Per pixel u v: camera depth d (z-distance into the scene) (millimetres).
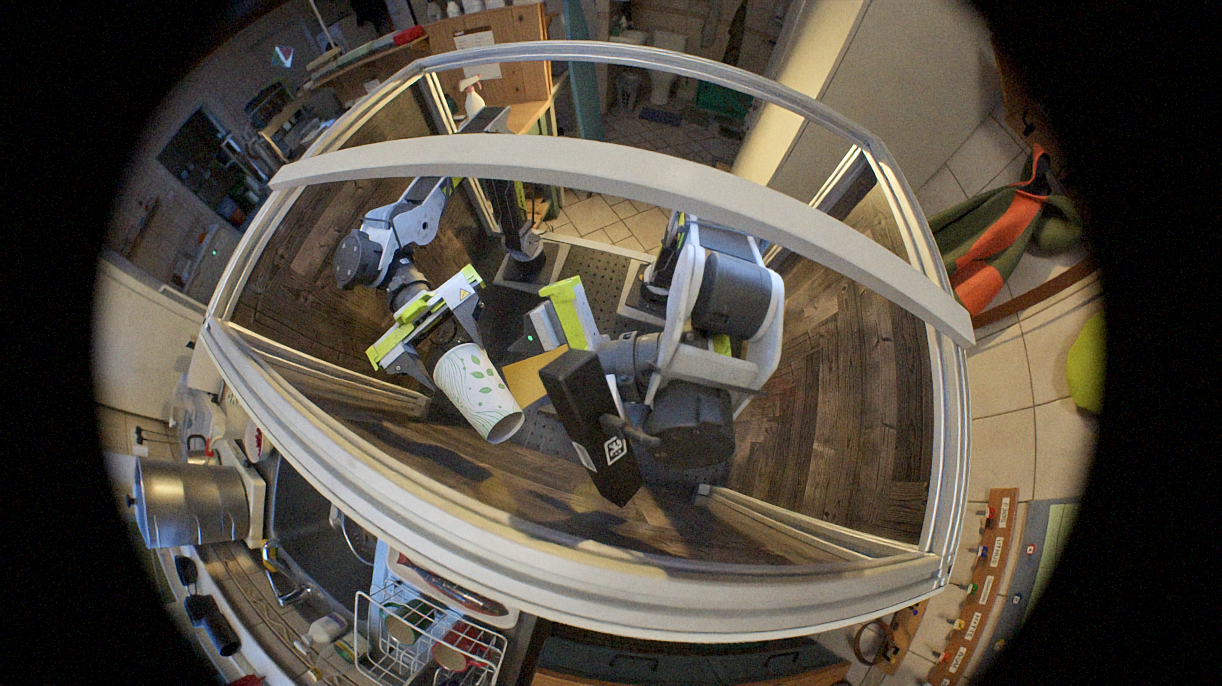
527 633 411
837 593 85
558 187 1698
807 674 295
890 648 196
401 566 444
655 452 186
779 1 1089
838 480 267
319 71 625
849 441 272
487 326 754
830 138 565
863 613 76
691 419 159
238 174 1942
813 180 736
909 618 216
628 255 830
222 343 128
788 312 523
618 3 1352
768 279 162
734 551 214
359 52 603
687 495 550
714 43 1820
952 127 254
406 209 298
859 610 78
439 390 697
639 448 659
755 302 161
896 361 224
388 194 419
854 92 392
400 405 518
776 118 771
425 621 356
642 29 1885
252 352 148
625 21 1527
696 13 1549
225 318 161
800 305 480
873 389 254
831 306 378
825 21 324
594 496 353
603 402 170
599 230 1808
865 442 243
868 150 249
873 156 243
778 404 482
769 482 423
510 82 950
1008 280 212
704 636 85
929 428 156
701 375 181
